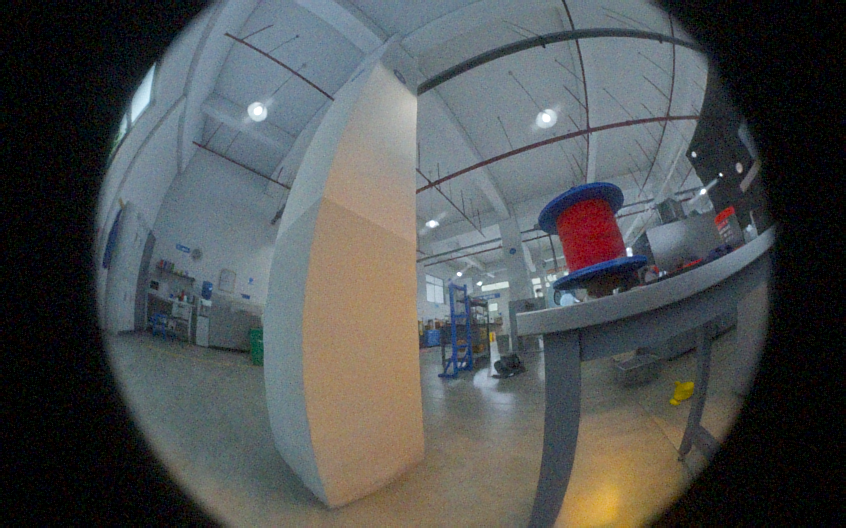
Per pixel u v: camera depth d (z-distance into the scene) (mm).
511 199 6500
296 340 532
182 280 2099
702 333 227
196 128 1683
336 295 662
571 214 398
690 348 771
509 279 6063
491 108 3371
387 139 1123
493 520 274
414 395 852
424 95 2642
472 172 4502
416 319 1012
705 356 188
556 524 163
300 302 569
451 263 12691
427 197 6327
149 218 1141
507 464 621
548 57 2065
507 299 11078
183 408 344
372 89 1076
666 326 146
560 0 728
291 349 546
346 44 1880
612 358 1888
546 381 218
